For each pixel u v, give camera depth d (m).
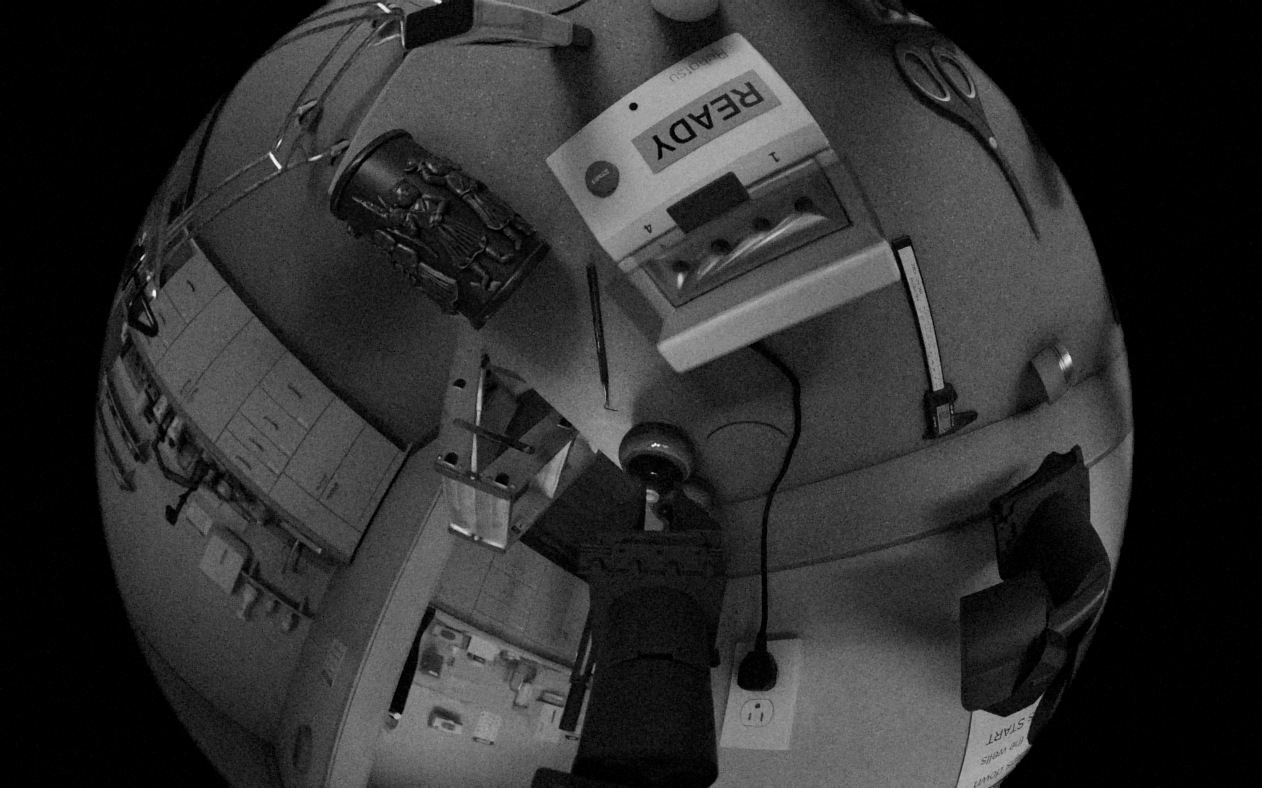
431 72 0.188
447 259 0.236
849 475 0.410
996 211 0.158
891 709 0.234
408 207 0.210
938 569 0.286
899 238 0.216
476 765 2.323
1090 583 0.059
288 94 0.703
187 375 1.230
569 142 0.199
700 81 0.150
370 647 1.022
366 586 1.427
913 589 0.295
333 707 0.951
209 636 1.235
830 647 0.321
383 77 0.756
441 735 2.254
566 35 0.135
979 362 0.259
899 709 0.228
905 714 0.220
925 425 0.334
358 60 0.672
